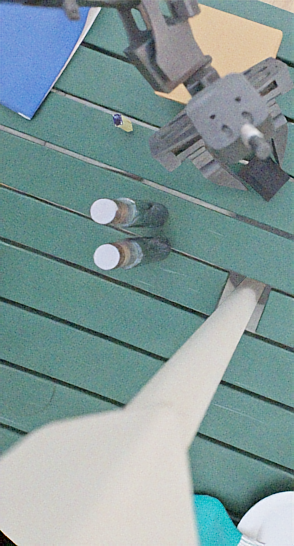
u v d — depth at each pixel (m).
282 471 0.344
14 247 0.352
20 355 0.348
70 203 0.354
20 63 0.353
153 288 0.350
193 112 0.173
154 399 0.129
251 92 0.171
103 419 0.101
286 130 0.285
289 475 0.343
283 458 0.343
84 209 0.353
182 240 0.352
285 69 0.242
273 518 0.339
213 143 0.166
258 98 0.170
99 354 0.347
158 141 0.249
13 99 0.350
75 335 0.348
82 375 0.347
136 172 0.355
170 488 0.091
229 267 0.351
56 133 0.357
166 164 0.251
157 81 0.202
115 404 0.349
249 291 0.356
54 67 0.354
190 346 0.186
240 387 0.357
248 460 0.343
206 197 0.354
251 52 0.324
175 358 0.170
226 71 0.323
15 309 0.350
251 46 0.324
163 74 0.195
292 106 0.357
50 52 0.354
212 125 0.169
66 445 0.091
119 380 0.346
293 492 0.327
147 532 0.078
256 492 0.342
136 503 0.075
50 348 0.348
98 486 0.073
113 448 0.085
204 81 0.194
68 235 0.352
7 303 0.352
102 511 0.067
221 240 0.352
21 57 0.354
